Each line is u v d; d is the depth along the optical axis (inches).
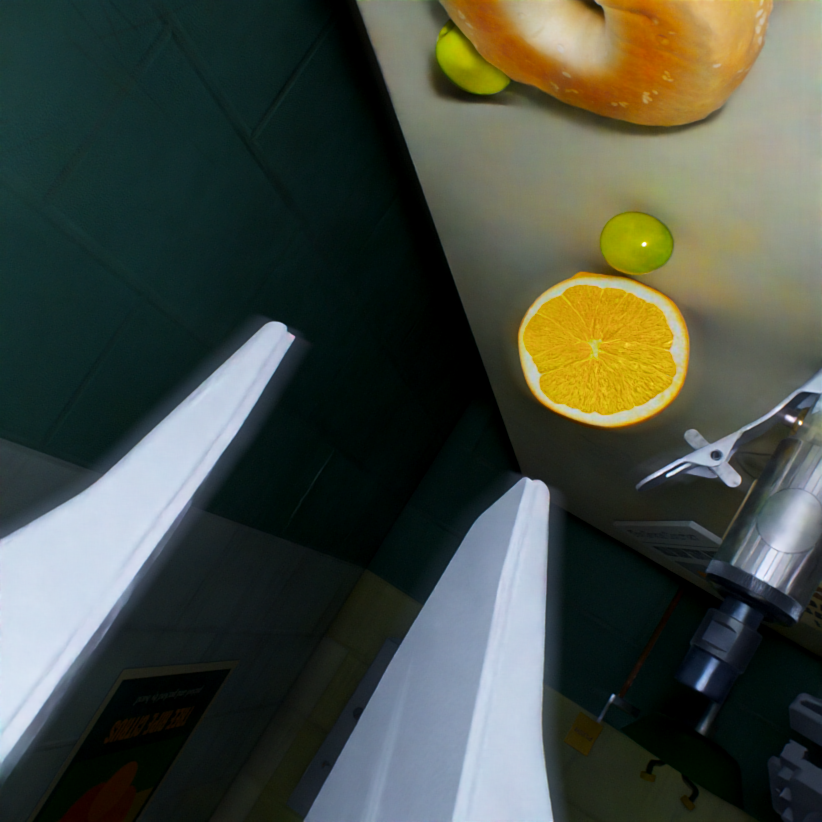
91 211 33.92
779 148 10.27
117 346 39.49
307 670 95.29
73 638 2.66
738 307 14.62
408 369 75.32
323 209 49.16
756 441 20.36
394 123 51.23
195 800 85.29
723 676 13.70
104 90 31.48
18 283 32.57
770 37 8.78
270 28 37.56
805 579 13.60
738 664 13.71
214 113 37.21
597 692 89.64
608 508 41.41
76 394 38.70
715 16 7.31
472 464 97.44
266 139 41.29
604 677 89.86
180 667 64.75
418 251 64.06
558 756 88.89
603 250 13.43
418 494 97.71
